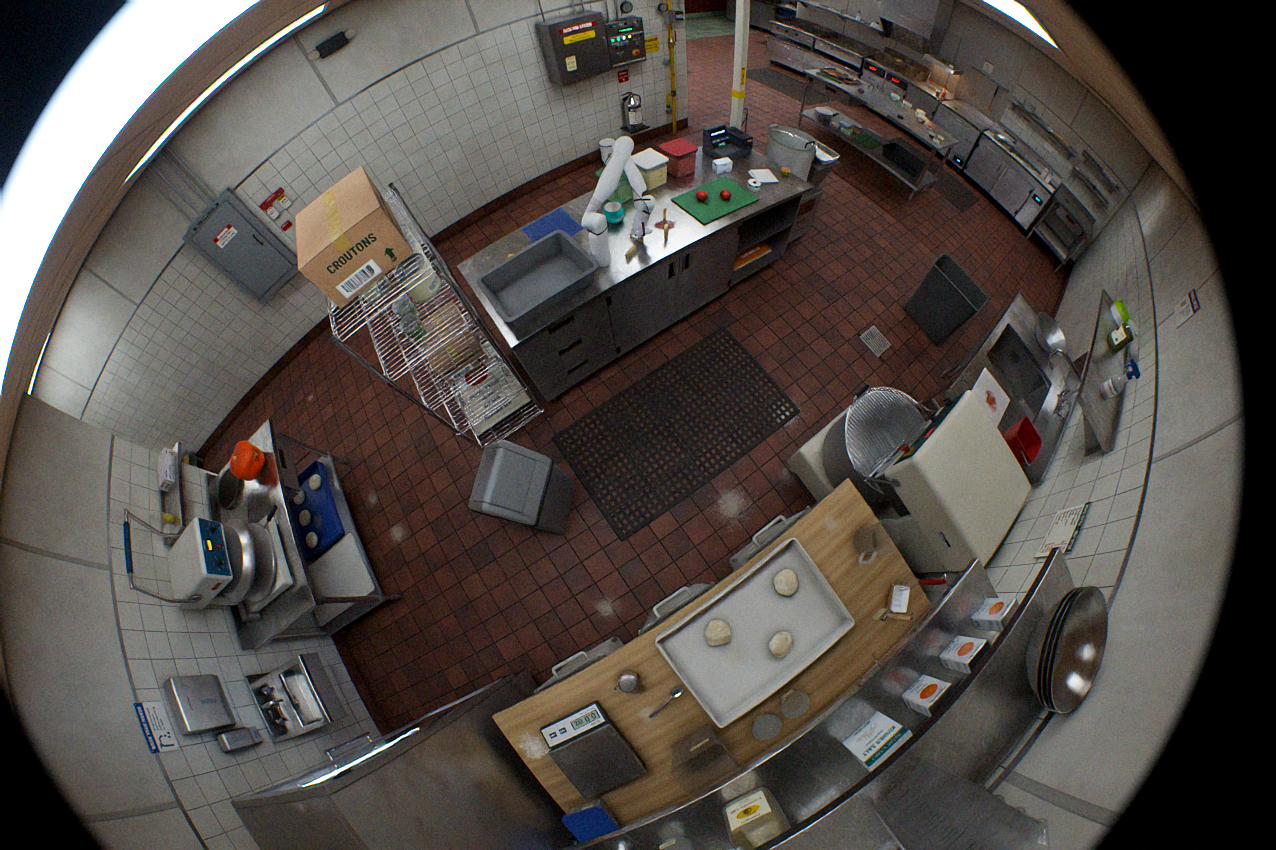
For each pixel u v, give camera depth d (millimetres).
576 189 3487
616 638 2058
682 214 2021
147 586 1045
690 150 1963
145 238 1343
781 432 2474
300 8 398
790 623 1322
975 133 2351
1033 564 803
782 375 2593
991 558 1101
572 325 2054
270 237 2189
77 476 775
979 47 1453
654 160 1960
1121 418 632
